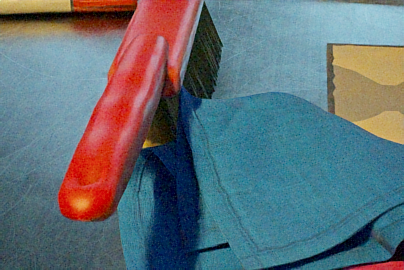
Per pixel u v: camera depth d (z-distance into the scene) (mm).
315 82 480
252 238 338
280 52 517
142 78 335
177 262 338
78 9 569
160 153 368
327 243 333
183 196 363
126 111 305
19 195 384
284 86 476
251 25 555
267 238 339
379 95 463
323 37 536
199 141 373
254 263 325
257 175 370
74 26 558
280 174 373
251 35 540
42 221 366
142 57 355
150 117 323
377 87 471
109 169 271
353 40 531
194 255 341
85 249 348
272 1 592
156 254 342
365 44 523
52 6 568
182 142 376
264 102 404
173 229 357
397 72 488
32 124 442
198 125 380
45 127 439
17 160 410
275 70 494
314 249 332
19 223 365
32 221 366
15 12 570
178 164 370
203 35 480
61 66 504
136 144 297
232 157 374
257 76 488
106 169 270
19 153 416
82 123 442
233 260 338
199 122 381
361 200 345
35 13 573
